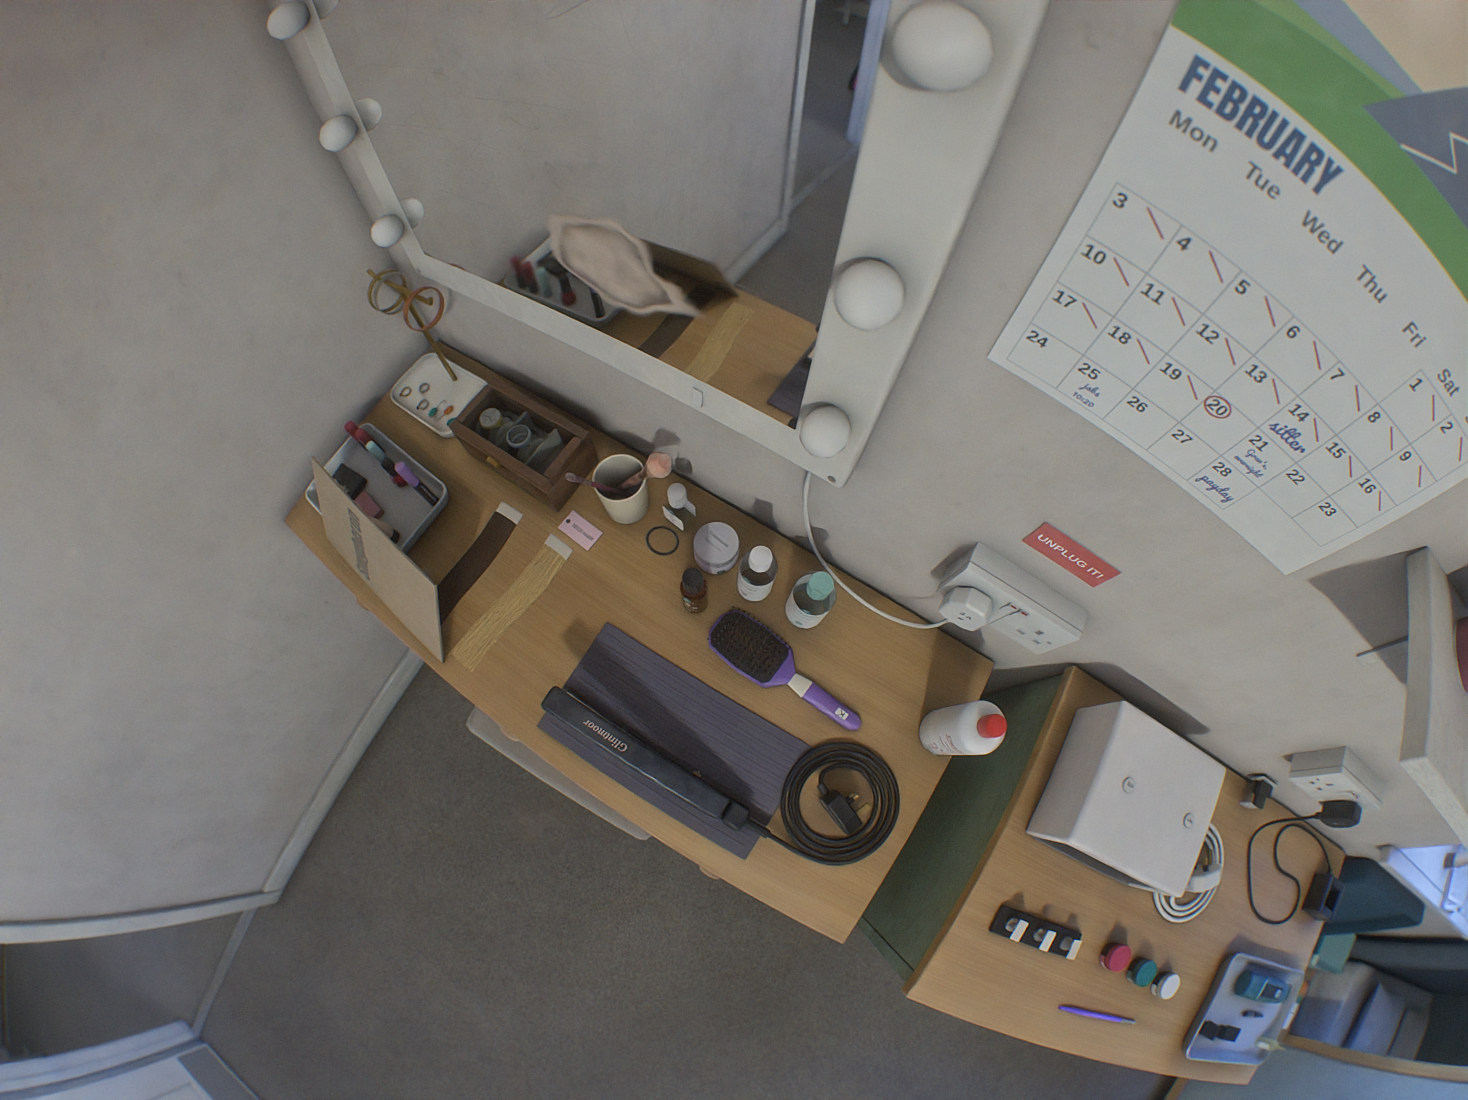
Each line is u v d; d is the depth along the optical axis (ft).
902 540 2.007
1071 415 1.085
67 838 1.408
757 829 2.024
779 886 2.012
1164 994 1.317
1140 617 1.467
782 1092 3.327
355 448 2.694
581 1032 3.528
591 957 3.812
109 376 1.285
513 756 3.094
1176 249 0.638
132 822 1.954
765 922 3.968
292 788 3.569
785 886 2.012
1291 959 1.301
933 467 1.552
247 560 2.454
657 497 2.633
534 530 2.563
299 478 2.588
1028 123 0.639
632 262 1.358
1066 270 0.816
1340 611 0.850
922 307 1.004
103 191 0.873
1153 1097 2.836
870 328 0.973
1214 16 0.303
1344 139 0.286
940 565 1.990
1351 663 0.904
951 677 2.337
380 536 2.053
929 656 2.372
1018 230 0.818
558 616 2.415
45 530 1.183
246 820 3.097
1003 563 1.690
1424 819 0.874
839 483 1.745
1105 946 1.493
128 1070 1.488
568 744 2.202
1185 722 1.745
